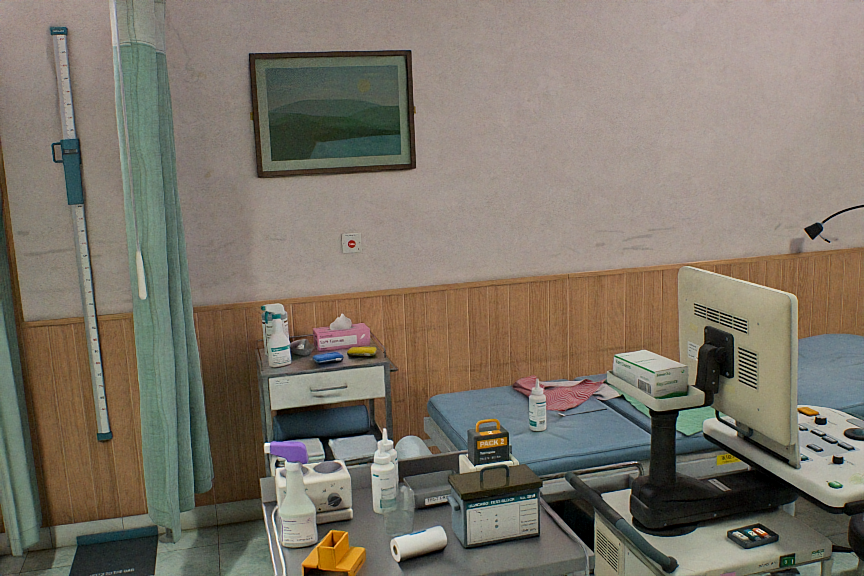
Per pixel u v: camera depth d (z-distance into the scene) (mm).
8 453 3049
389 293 3692
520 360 3919
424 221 3689
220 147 3409
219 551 3438
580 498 3178
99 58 3230
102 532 3544
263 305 3556
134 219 2514
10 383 3032
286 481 1862
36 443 3411
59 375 3388
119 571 3288
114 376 3447
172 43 3291
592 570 2550
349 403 3735
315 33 3428
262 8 3357
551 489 2513
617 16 3759
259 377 3475
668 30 3836
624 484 2578
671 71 3875
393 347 3744
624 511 2138
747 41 3953
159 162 2590
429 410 3050
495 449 2005
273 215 3513
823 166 4187
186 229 3430
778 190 4141
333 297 3629
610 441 2596
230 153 3423
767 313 1831
